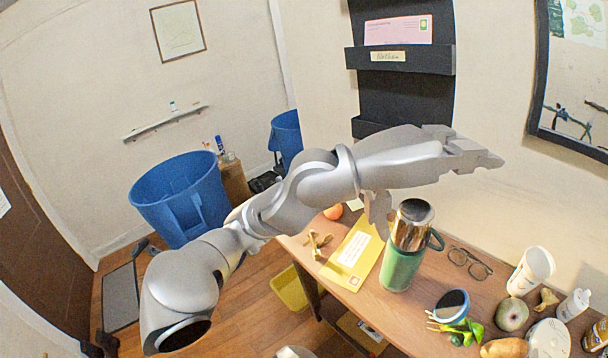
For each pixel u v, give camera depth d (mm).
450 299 277
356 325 709
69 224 1221
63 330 505
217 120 1970
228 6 1619
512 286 239
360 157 182
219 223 1168
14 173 631
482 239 393
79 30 892
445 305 276
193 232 935
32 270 527
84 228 1338
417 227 263
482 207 378
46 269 676
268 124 2340
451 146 164
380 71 483
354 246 500
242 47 1865
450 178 437
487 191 357
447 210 472
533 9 136
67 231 1133
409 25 354
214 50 1715
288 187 196
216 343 862
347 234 543
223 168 1779
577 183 156
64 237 1065
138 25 1216
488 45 246
